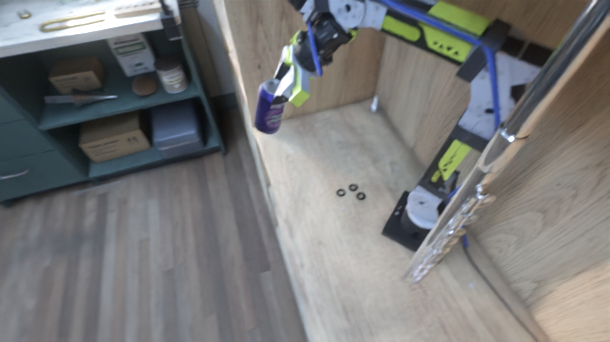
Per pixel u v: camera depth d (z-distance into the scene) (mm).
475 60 384
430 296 660
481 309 642
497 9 521
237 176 1875
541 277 583
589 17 175
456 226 339
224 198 1784
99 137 1740
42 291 1506
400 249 725
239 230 1658
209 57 1896
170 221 1708
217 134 1822
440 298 657
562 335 575
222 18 1293
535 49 384
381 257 715
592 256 481
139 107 1539
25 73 1482
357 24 454
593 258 480
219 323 1387
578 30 181
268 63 826
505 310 639
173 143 1758
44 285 1523
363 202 805
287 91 549
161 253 1597
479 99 420
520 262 622
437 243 402
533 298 616
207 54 1877
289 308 1412
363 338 618
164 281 1510
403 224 734
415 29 409
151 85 1579
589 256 485
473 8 567
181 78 1548
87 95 1505
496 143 258
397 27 422
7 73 1360
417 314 640
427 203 630
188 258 1575
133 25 1221
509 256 646
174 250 1604
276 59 824
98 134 1755
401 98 883
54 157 1607
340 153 908
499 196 628
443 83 697
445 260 705
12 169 1587
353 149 915
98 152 1785
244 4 694
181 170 1920
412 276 506
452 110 692
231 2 682
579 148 455
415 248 708
